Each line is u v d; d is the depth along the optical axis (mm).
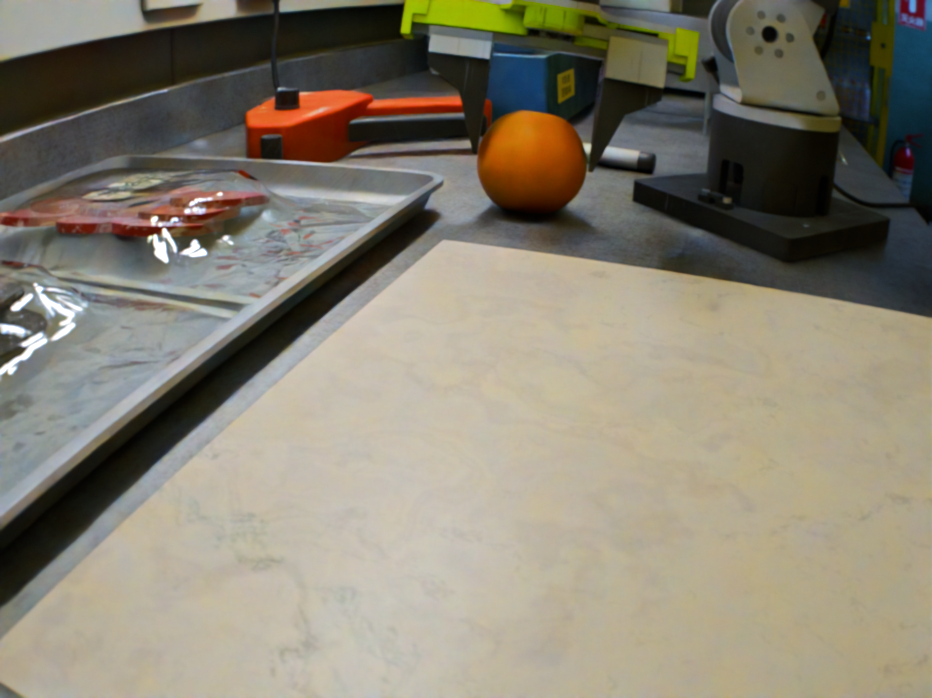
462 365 322
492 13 475
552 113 774
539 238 476
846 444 270
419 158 666
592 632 190
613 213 532
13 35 471
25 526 208
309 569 209
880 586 199
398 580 207
